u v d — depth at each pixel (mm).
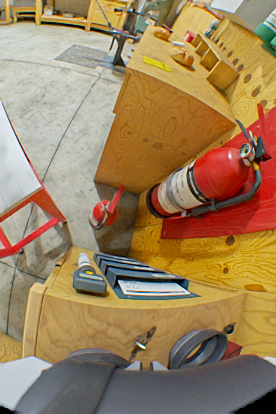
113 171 943
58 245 914
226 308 179
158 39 550
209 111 414
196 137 534
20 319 592
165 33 540
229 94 475
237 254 289
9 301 628
